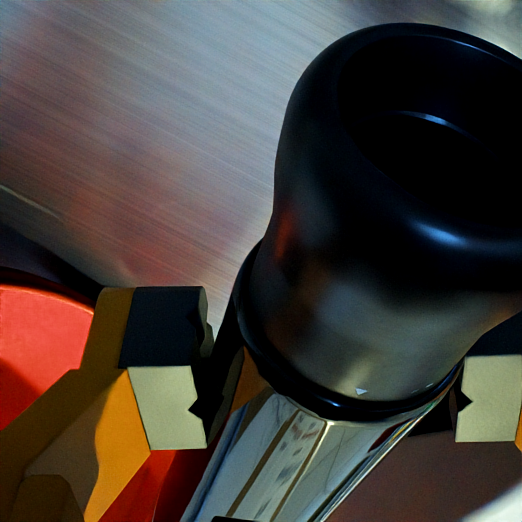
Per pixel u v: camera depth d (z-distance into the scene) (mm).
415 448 239
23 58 168
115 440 106
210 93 152
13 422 98
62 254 273
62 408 99
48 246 271
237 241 206
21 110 190
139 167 191
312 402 89
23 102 186
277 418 95
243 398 98
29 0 149
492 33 111
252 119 154
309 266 77
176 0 132
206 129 164
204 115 160
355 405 89
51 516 86
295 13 123
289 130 74
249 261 99
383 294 71
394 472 244
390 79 84
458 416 107
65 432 96
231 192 184
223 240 209
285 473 103
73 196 224
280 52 133
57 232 255
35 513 86
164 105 162
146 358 105
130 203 212
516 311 75
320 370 87
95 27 148
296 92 76
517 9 105
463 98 86
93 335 109
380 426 91
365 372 84
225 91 150
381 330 77
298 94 75
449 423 267
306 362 87
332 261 73
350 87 81
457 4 109
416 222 66
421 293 69
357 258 70
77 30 151
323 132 70
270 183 173
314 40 127
